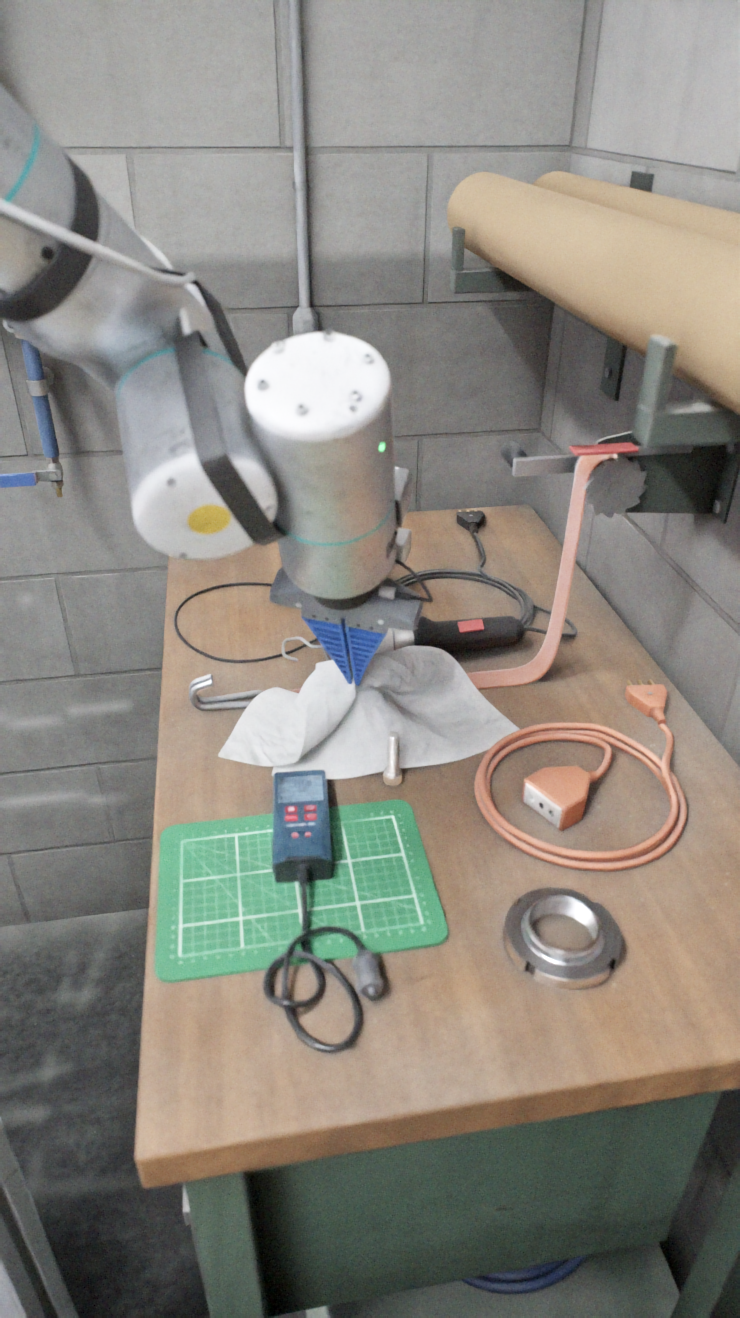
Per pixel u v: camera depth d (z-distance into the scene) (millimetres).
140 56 1090
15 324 575
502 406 1410
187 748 939
